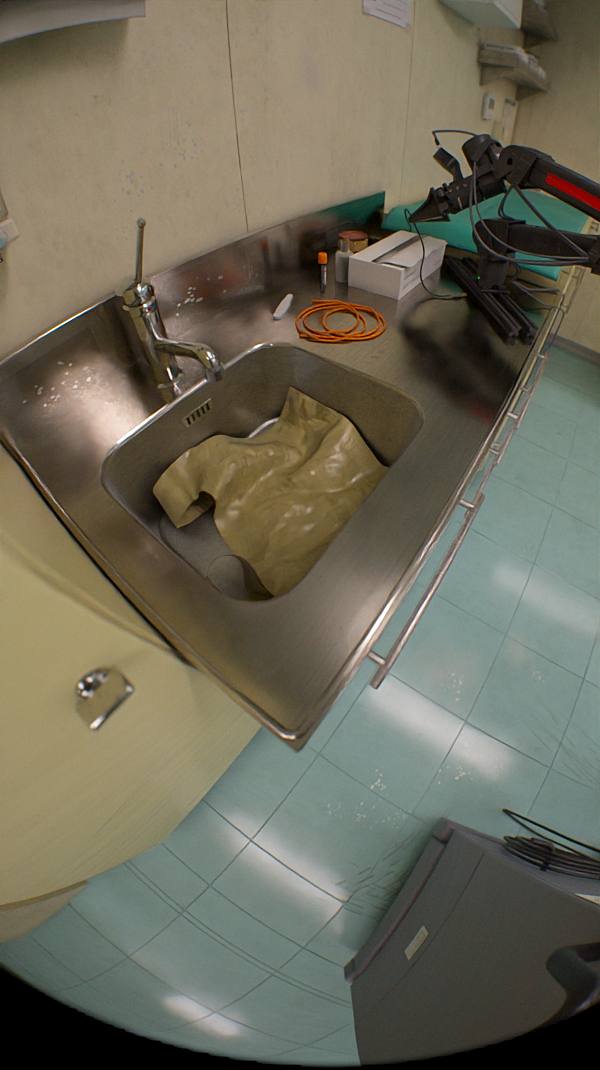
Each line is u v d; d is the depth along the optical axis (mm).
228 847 672
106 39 241
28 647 143
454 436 458
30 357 388
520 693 921
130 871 590
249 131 482
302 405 648
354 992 297
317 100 540
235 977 400
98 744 229
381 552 357
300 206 665
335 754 839
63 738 189
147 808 399
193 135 417
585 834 632
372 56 559
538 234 542
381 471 606
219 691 411
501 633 1041
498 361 567
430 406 494
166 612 315
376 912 561
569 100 1162
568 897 213
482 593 1125
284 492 586
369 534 369
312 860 660
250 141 495
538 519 1300
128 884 562
